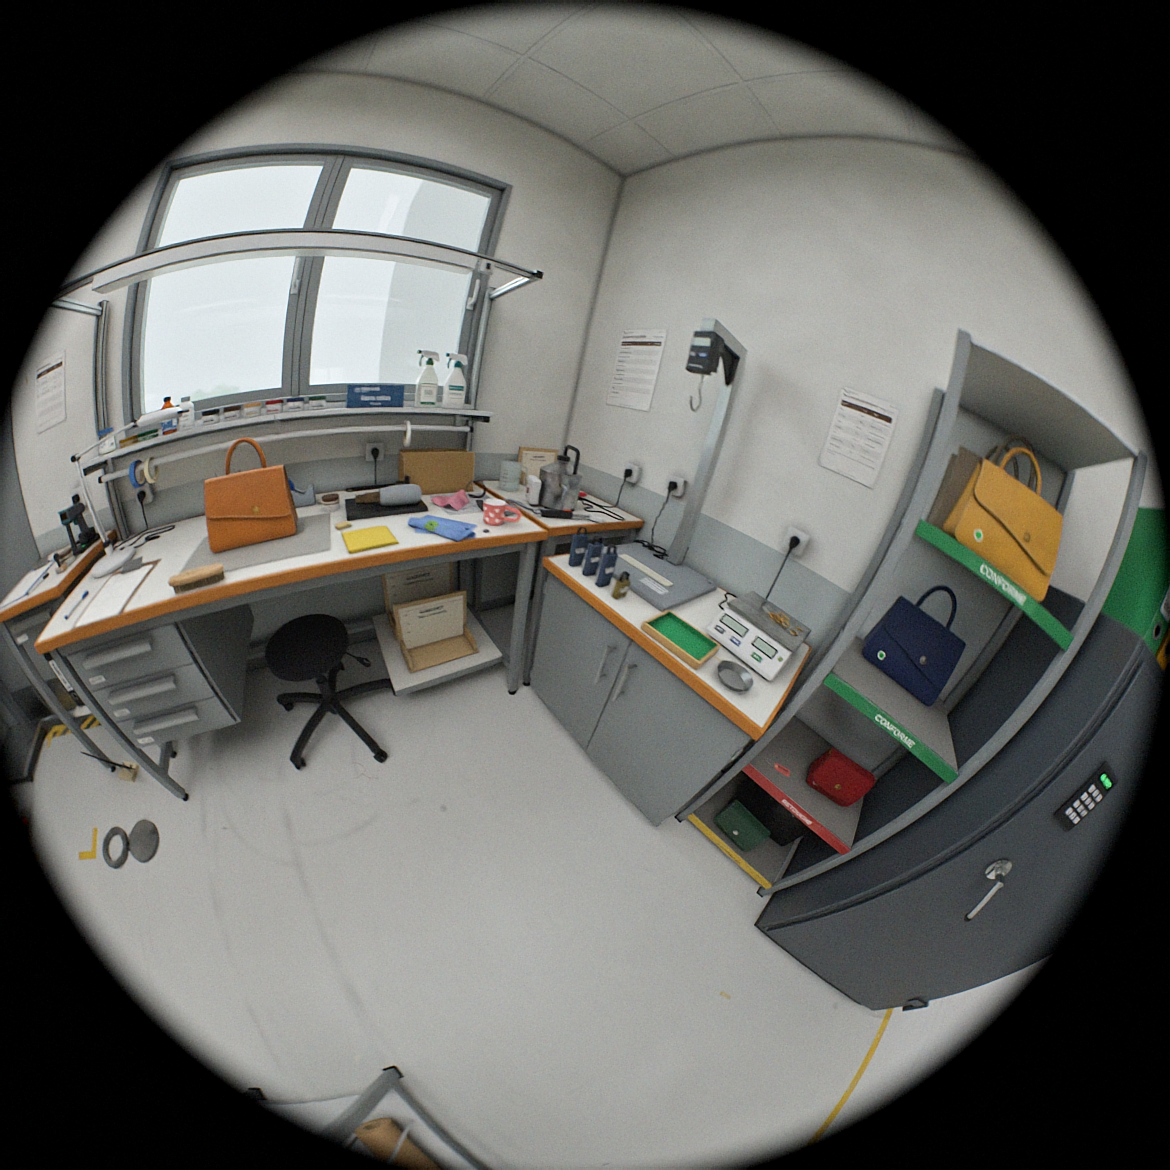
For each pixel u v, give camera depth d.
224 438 0.689
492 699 1.508
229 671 0.692
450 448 1.310
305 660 0.842
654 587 1.065
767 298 0.740
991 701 0.365
